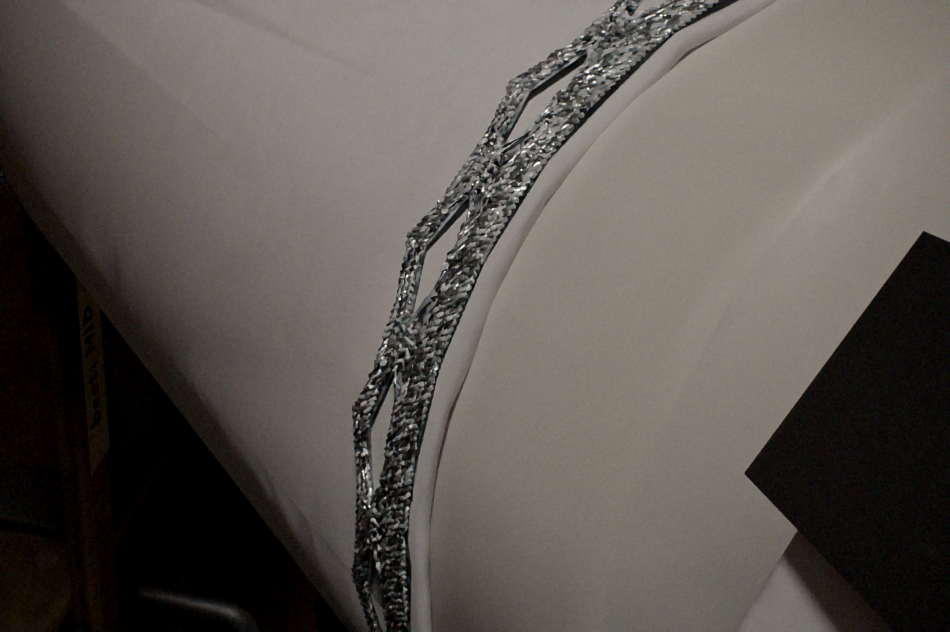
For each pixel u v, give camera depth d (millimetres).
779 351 80
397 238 105
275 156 125
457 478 95
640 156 91
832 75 86
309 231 116
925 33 87
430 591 99
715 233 82
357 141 115
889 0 94
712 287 80
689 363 80
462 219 99
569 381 86
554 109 96
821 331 81
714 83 92
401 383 99
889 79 84
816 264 80
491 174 98
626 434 81
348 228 111
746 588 82
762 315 80
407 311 99
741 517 81
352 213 111
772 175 82
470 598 93
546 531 85
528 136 97
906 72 84
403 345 99
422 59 115
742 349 80
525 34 108
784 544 82
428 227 100
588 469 83
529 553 87
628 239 87
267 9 142
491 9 114
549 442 86
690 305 80
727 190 83
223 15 148
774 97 87
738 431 80
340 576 114
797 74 88
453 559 95
